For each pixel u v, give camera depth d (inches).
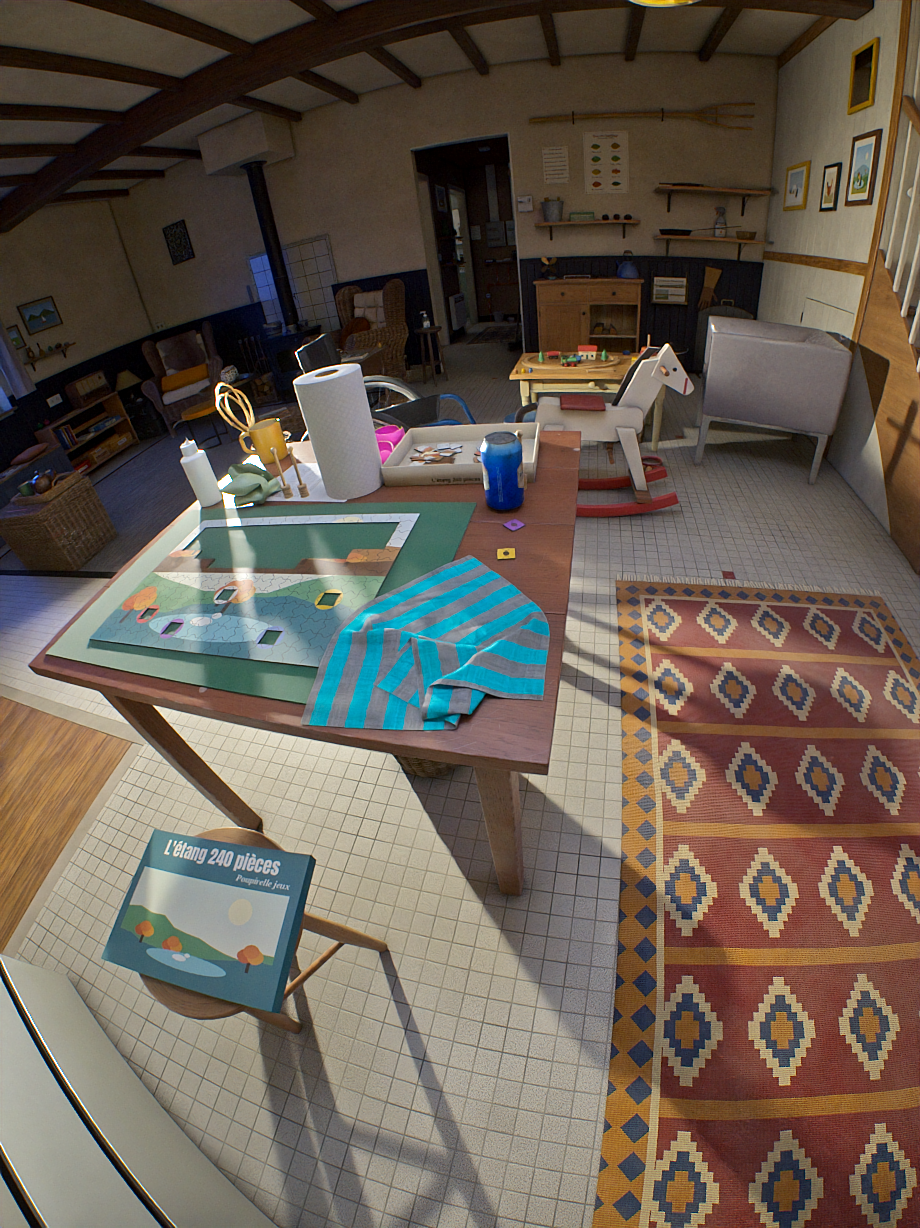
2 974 25.33
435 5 55.89
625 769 45.63
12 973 25.38
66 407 143.33
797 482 85.74
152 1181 16.64
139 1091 24.50
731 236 116.03
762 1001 28.03
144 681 22.15
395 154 118.36
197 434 160.22
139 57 53.72
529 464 31.85
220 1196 18.93
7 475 115.28
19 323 116.79
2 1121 13.03
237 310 164.85
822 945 29.94
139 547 95.49
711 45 72.21
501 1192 21.18
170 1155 19.96
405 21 58.71
